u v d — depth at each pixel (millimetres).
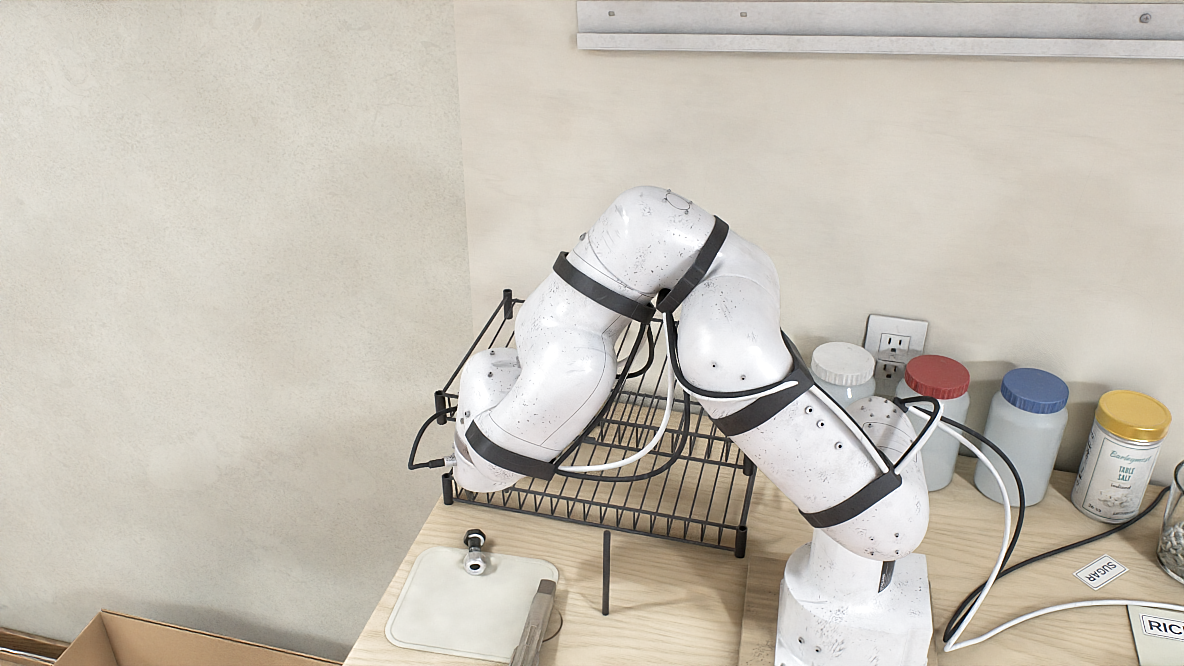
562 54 1255
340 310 1533
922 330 1313
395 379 1573
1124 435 1198
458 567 1190
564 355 883
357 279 1497
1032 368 1268
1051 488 1315
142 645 1909
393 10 1280
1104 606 1148
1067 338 1276
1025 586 1173
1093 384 1298
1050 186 1189
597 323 898
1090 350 1276
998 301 1274
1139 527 1255
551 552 1214
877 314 1323
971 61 1143
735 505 1284
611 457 1361
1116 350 1268
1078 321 1262
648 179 1308
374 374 1578
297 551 1824
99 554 1969
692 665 1077
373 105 1352
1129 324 1248
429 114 1338
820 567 1020
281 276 1529
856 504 829
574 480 1322
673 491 1306
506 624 1119
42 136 1509
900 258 1278
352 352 1568
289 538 1812
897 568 1068
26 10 1410
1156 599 1157
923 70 1161
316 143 1401
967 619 1051
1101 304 1244
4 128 1519
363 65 1327
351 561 1802
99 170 1515
